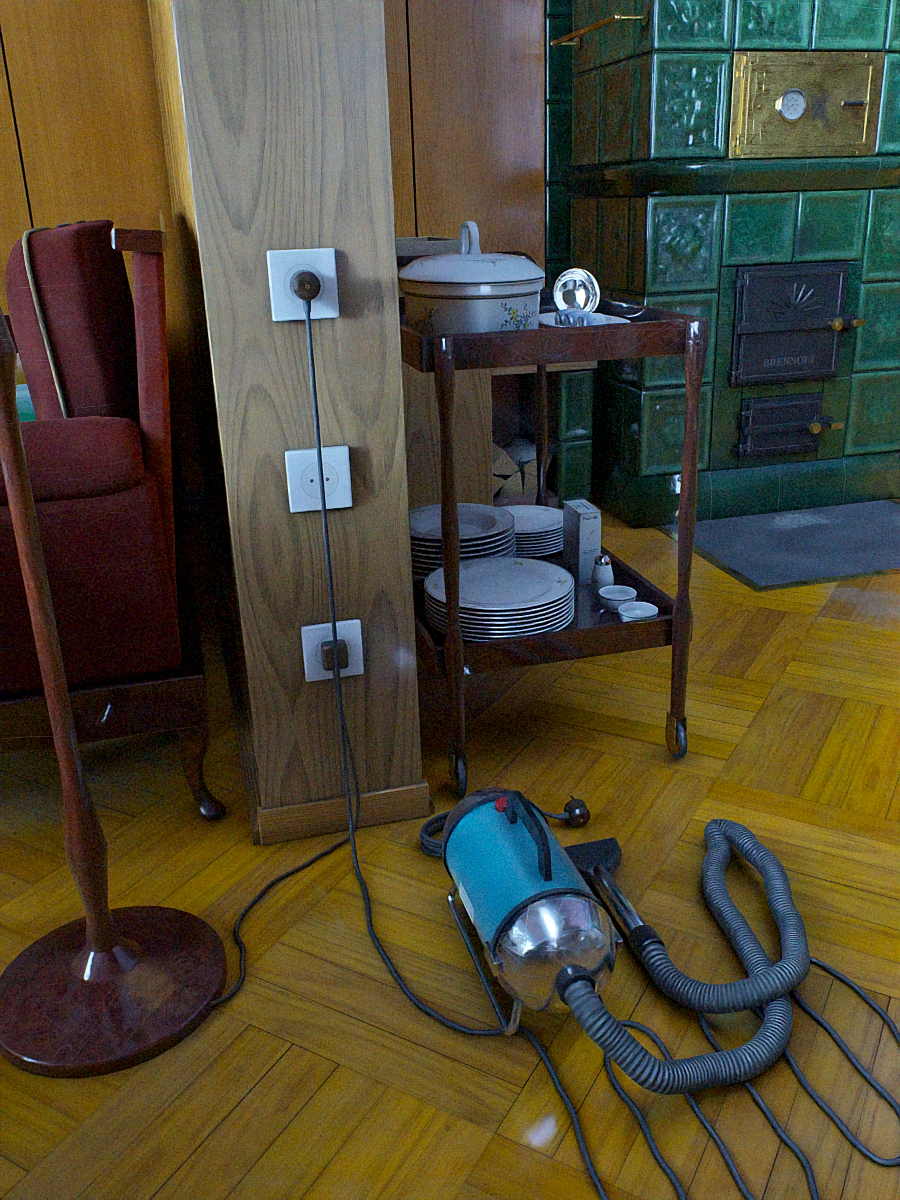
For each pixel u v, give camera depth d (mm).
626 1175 1012
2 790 1722
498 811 1311
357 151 1267
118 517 1430
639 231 2752
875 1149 1031
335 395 1360
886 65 2723
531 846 1238
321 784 1549
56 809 1663
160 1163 1041
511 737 1840
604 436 3148
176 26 1172
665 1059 1146
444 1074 1136
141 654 1504
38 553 1070
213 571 2647
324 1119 1085
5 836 1595
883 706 1908
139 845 1562
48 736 1499
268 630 1445
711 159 2690
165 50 1713
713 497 2995
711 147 2676
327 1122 1081
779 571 2594
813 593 2450
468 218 3220
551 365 2990
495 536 1893
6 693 1475
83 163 2889
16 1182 1025
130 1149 1057
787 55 2639
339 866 1497
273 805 1539
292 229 1277
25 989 1235
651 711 1917
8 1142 1070
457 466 2359
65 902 1438
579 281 1876
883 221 2877
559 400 3058
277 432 1356
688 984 1200
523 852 1227
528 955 1113
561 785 1685
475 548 1865
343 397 1364
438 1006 1232
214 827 1601
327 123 1248
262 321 1304
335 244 1297
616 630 1662
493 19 3048
